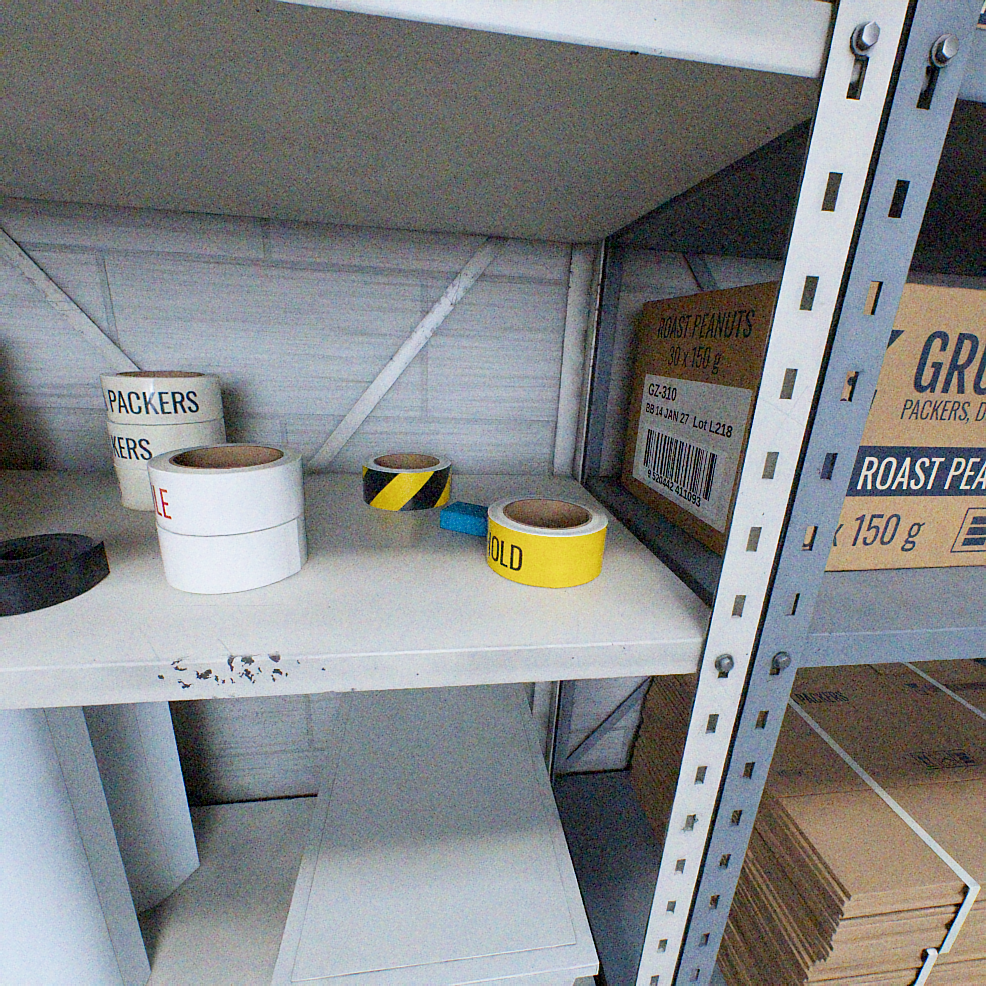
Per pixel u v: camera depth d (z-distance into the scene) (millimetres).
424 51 237
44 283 590
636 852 813
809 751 650
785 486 305
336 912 493
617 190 429
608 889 756
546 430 741
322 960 455
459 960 461
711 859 407
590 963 464
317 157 385
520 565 401
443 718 754
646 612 372
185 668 293
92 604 346
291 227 614
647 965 440
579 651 329
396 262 642
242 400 669
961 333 399
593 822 861
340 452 709
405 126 321
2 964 471
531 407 727
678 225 537
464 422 720
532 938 480
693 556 479
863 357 285
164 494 347
